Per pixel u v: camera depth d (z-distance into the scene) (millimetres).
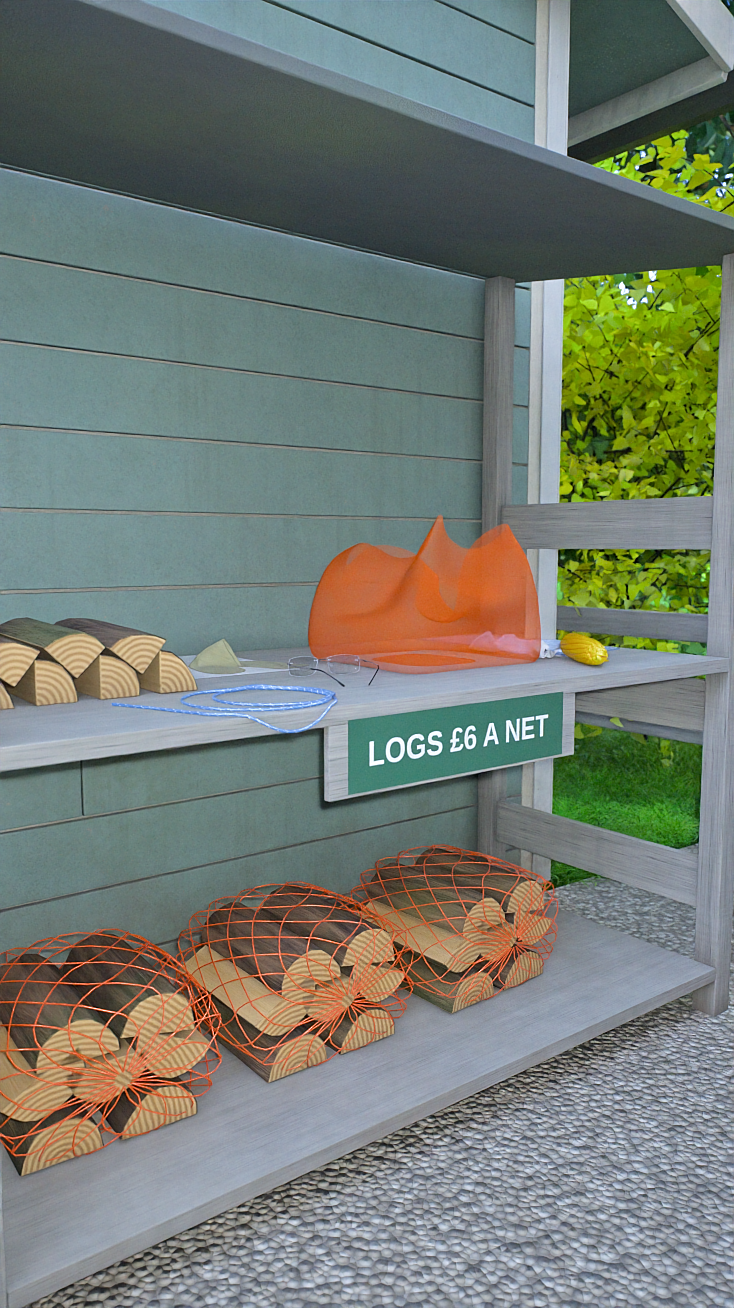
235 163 1439
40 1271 1088
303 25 1895
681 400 3751
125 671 1325
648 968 1871
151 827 1854
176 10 1736
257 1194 1251
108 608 1762
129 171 1542
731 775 1843
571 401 3692
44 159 1514
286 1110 1399
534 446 2395
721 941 1875
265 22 1845
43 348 1649
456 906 1709
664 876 1970
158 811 1860
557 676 1548
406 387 2136
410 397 2143
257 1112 1394
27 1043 1274
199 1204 1199
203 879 1934
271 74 1063
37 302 1637
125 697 1330
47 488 1675
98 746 1063
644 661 1751
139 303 1746
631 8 2402
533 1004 1724
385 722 1309
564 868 2735
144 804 1840
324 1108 1404
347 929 1561
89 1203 1201
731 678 1813
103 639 1343
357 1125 1363
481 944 1689
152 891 1868
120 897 1828
